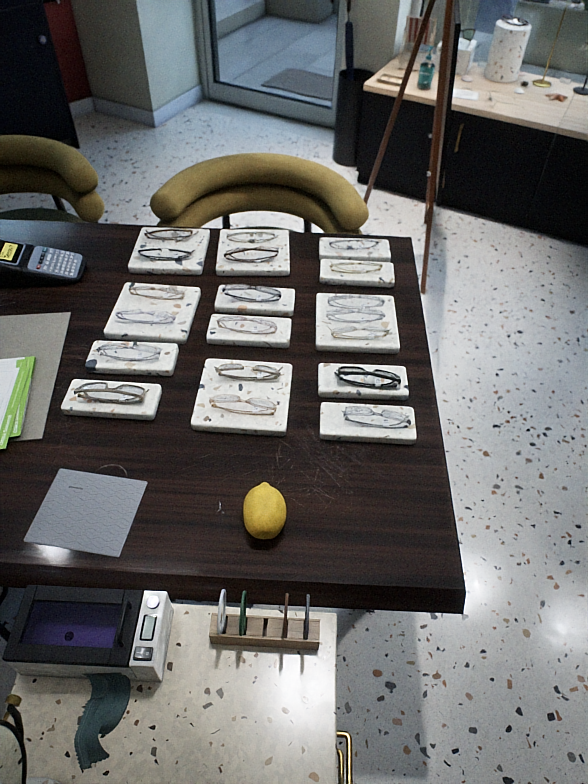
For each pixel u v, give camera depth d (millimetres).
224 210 1922
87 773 742
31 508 990
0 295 1370
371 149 3041
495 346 2375
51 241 1523
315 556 941
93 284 1404
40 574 924
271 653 848
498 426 2091
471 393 2197
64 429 1105
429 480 1044
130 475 1039
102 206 1902
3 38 2863
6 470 1040
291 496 1016
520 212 2886
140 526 971
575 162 2610
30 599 814
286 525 978
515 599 1662
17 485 1020
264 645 848
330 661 842
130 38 3335
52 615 855
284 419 1102
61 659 761
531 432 2076
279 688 816
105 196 3106
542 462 1988
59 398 1158
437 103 2157
